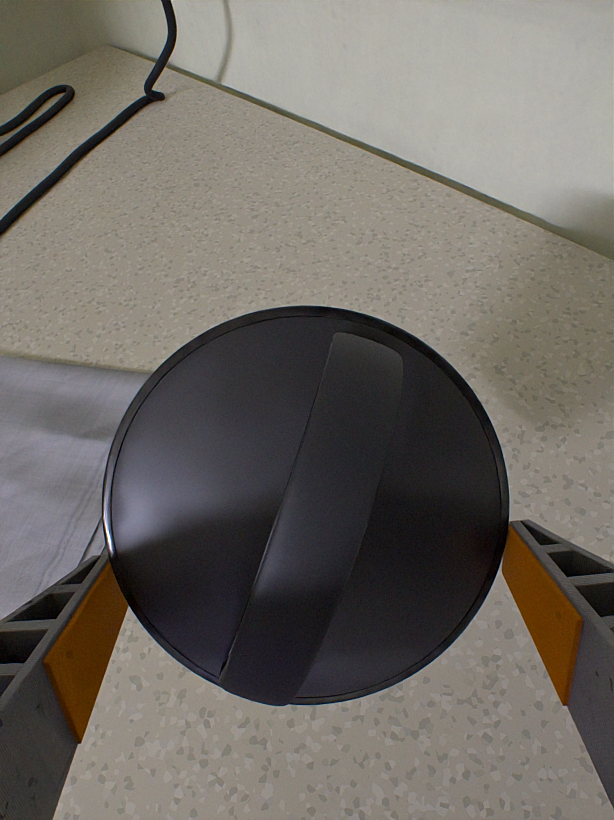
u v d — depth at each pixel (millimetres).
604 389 210
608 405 205
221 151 348
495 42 240
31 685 73
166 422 97
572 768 143
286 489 73
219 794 150
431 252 267
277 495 96
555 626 84
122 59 462
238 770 153
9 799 65
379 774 148
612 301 235
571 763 144
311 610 73
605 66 212
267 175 325
